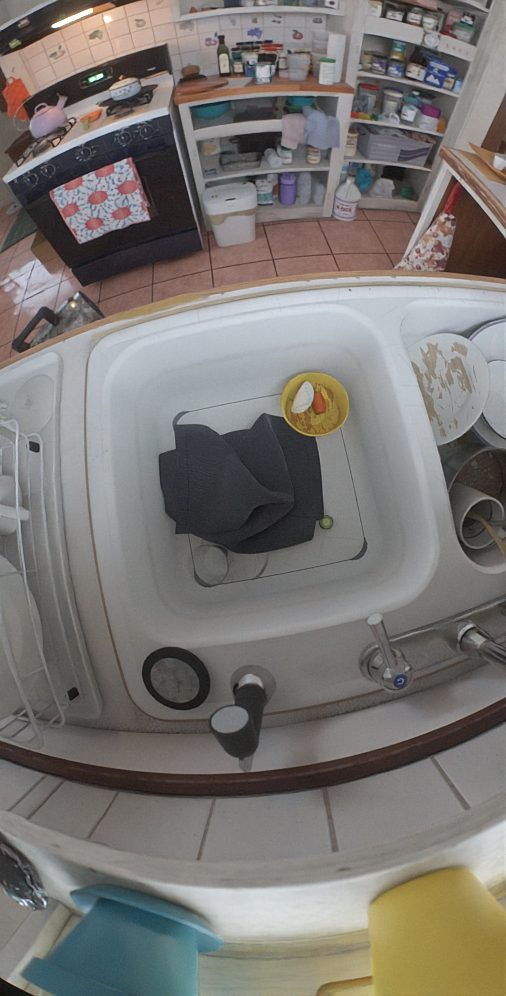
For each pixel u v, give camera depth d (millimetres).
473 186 511
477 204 707
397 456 401
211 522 501
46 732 268
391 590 369
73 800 168
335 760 226
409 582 356
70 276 1476
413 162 1170
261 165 1164
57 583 330
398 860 66
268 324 400
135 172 812
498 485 482
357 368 471
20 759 200
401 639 307
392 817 150
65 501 351
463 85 551
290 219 1528
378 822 148
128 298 1430
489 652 240
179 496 515
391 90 741
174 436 551
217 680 313
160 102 587
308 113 843
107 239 1144
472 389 407
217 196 1166
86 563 340
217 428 555
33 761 201
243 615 391
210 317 381
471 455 406
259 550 506
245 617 382
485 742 201
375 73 612
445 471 442
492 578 331
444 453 505
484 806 79
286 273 1449
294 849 134
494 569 335
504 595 320
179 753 262
